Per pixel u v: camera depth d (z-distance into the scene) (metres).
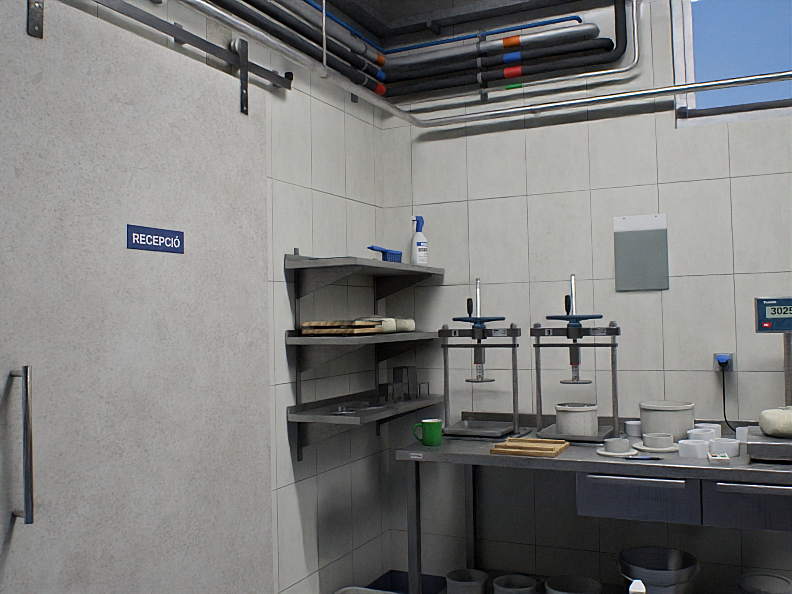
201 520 2.433
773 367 3.027
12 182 1.849
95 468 2.053
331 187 3.357
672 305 3.203
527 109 3.418
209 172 2.529
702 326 3.149
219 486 2.520
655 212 3.242
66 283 1.988
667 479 2.511
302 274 3.064
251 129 2.748
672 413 2.908
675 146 3.211
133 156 2.220
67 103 2.007
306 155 3.179
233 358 2.612
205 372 2.478
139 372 2.214
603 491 2.621
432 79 3.711
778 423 2.531
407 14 3.778
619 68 3.261
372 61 3.642
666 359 3.209
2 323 1.812
